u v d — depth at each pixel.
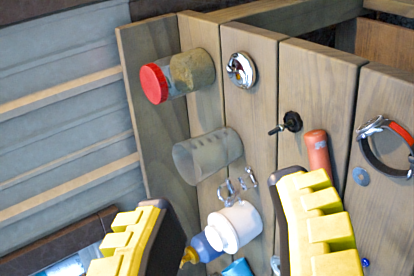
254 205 0.864
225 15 0.848
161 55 0.849
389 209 0.556
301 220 0.107
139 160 0.951
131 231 0.127
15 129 0.755
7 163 0.770
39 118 0.779
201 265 1.219
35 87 0.750
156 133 0.920
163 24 0.822
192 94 0.907
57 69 0.764
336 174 0.623
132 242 0.123
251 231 0.844
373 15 1.371
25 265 0.852
